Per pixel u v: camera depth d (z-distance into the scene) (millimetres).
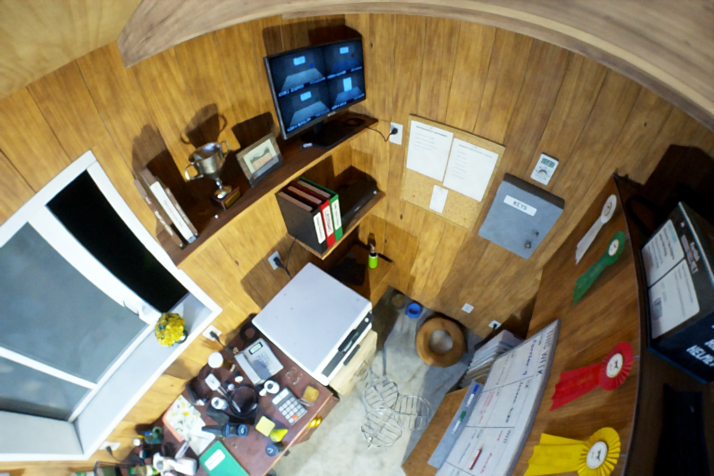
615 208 598
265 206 1129
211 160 638
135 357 869
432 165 1216
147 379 812
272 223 1223
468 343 1993
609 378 302
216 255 988
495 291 1545
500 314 1662
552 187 908
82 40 173
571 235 934
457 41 757
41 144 261
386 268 1979
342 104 1034
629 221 537
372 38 928
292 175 898
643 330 302
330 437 1504
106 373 745
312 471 1319
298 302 1123
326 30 882
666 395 205
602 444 214
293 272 1585
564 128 728
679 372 236
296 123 876
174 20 156
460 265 1600
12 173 212
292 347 980
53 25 81
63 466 344
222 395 1064
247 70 716
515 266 1310
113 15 157
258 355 1186
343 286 1184
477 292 1668
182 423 913
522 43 625
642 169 586
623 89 488
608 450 195
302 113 877
